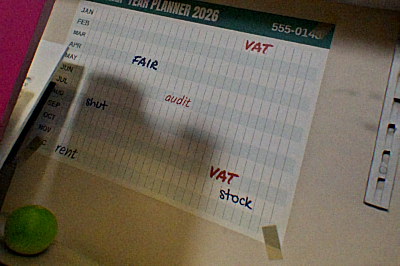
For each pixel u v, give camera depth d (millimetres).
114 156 605
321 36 552
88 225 591
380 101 509
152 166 582
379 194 471
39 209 515
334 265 480
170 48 622
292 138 530
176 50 618
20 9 198
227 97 573
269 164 531
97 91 644
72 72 669
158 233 556
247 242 516
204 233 536
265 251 507
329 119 523
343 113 519
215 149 559
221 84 581
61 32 699
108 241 575
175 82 605
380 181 487
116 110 624
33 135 661
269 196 521
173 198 560
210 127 569
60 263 510
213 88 583
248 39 585
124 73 637
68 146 635
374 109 509
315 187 508
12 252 502
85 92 651
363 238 477
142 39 643
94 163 613
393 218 473
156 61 624
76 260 533
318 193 505
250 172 536
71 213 605
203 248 532
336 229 489
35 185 637
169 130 588
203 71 595
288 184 518
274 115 545
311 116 530
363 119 510
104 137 619
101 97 639
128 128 610
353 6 550
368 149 500
